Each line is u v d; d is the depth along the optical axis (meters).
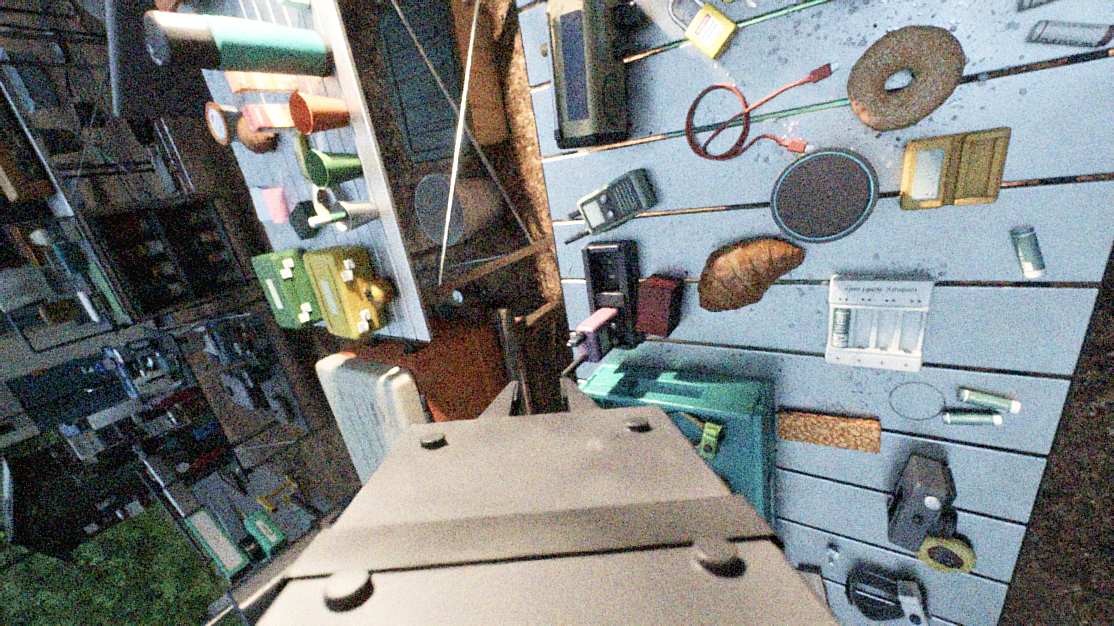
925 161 0.417
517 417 0.119
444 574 0.060
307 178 1.007
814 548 0.679
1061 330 0.429
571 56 0.497
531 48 0.619
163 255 2.626
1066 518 1.062
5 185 2.095
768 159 0.510
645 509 0.071
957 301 0.465
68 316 2.831
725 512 0.069
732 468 0.692
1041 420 0.465
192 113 1.719
